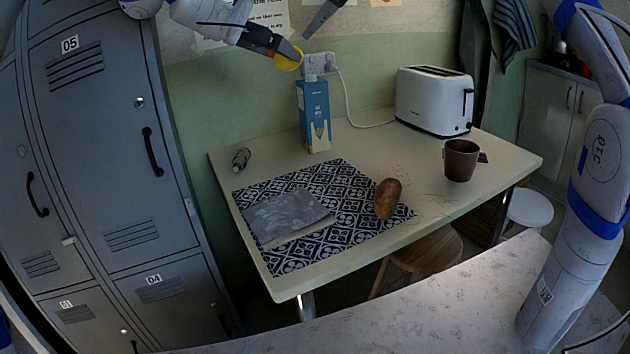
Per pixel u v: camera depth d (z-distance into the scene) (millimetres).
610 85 211
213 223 1072
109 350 677
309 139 846
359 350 361
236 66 882
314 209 617
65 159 461
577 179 239
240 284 1253
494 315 372
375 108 1195
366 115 1130
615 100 211
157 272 666
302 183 731
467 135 921
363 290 1328
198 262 712
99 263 578
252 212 632
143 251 627
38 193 445
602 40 193
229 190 729
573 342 266
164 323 737
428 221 573
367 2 980
